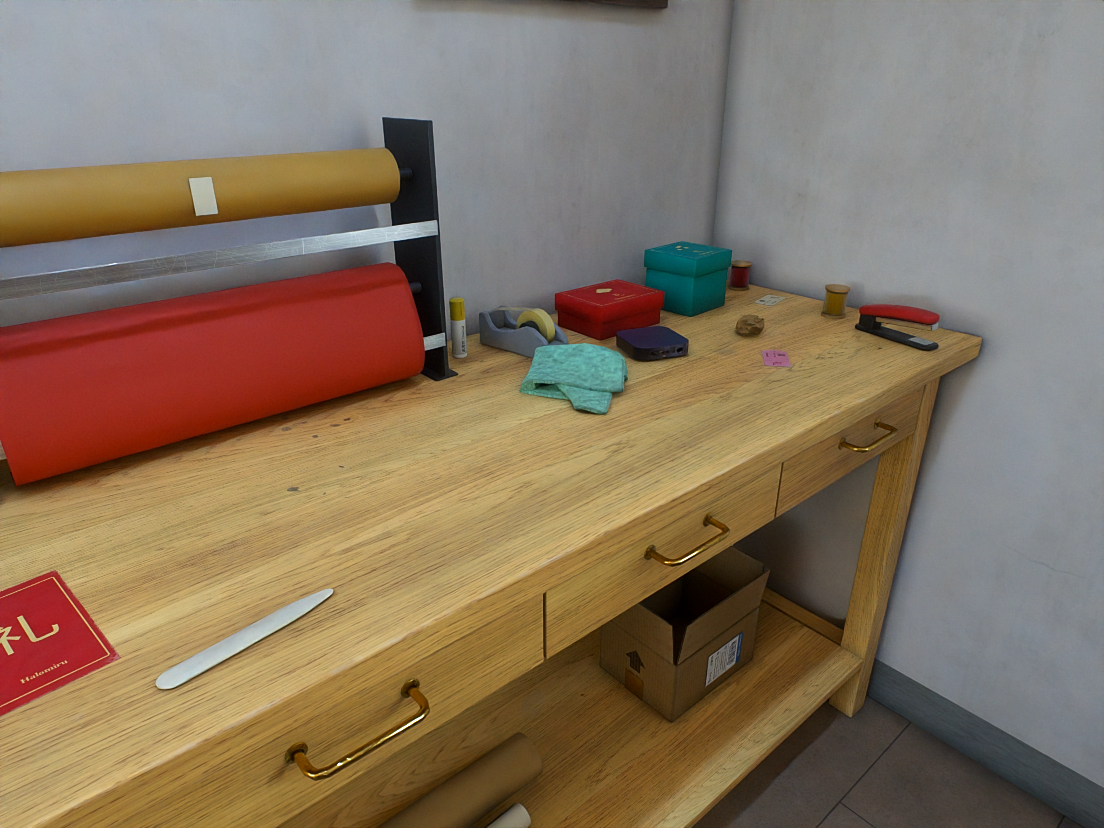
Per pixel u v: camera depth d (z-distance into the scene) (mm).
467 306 1275
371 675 586
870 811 1424
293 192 888
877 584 1484
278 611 617
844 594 1662
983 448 1341
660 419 972
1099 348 1163
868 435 1203
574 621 826
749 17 1453
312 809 1240
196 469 849
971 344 1252
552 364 1086
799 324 1346
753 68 1477
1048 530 1296
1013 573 1363
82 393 786
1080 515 1250
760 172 1529
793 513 1708
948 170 1257
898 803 1440
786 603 1725
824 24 1347
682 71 1436
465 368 1143
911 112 1276
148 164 802
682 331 1309
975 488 1372
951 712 1540
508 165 1239
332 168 914
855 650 1570
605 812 1235
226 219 863
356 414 987
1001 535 1360
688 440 916
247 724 523
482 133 1186
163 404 837
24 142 811
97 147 856
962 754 1544
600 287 1351
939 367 1187
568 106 1282
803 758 1535
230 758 522
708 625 1359
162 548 706
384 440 916
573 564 714
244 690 543
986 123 1195
